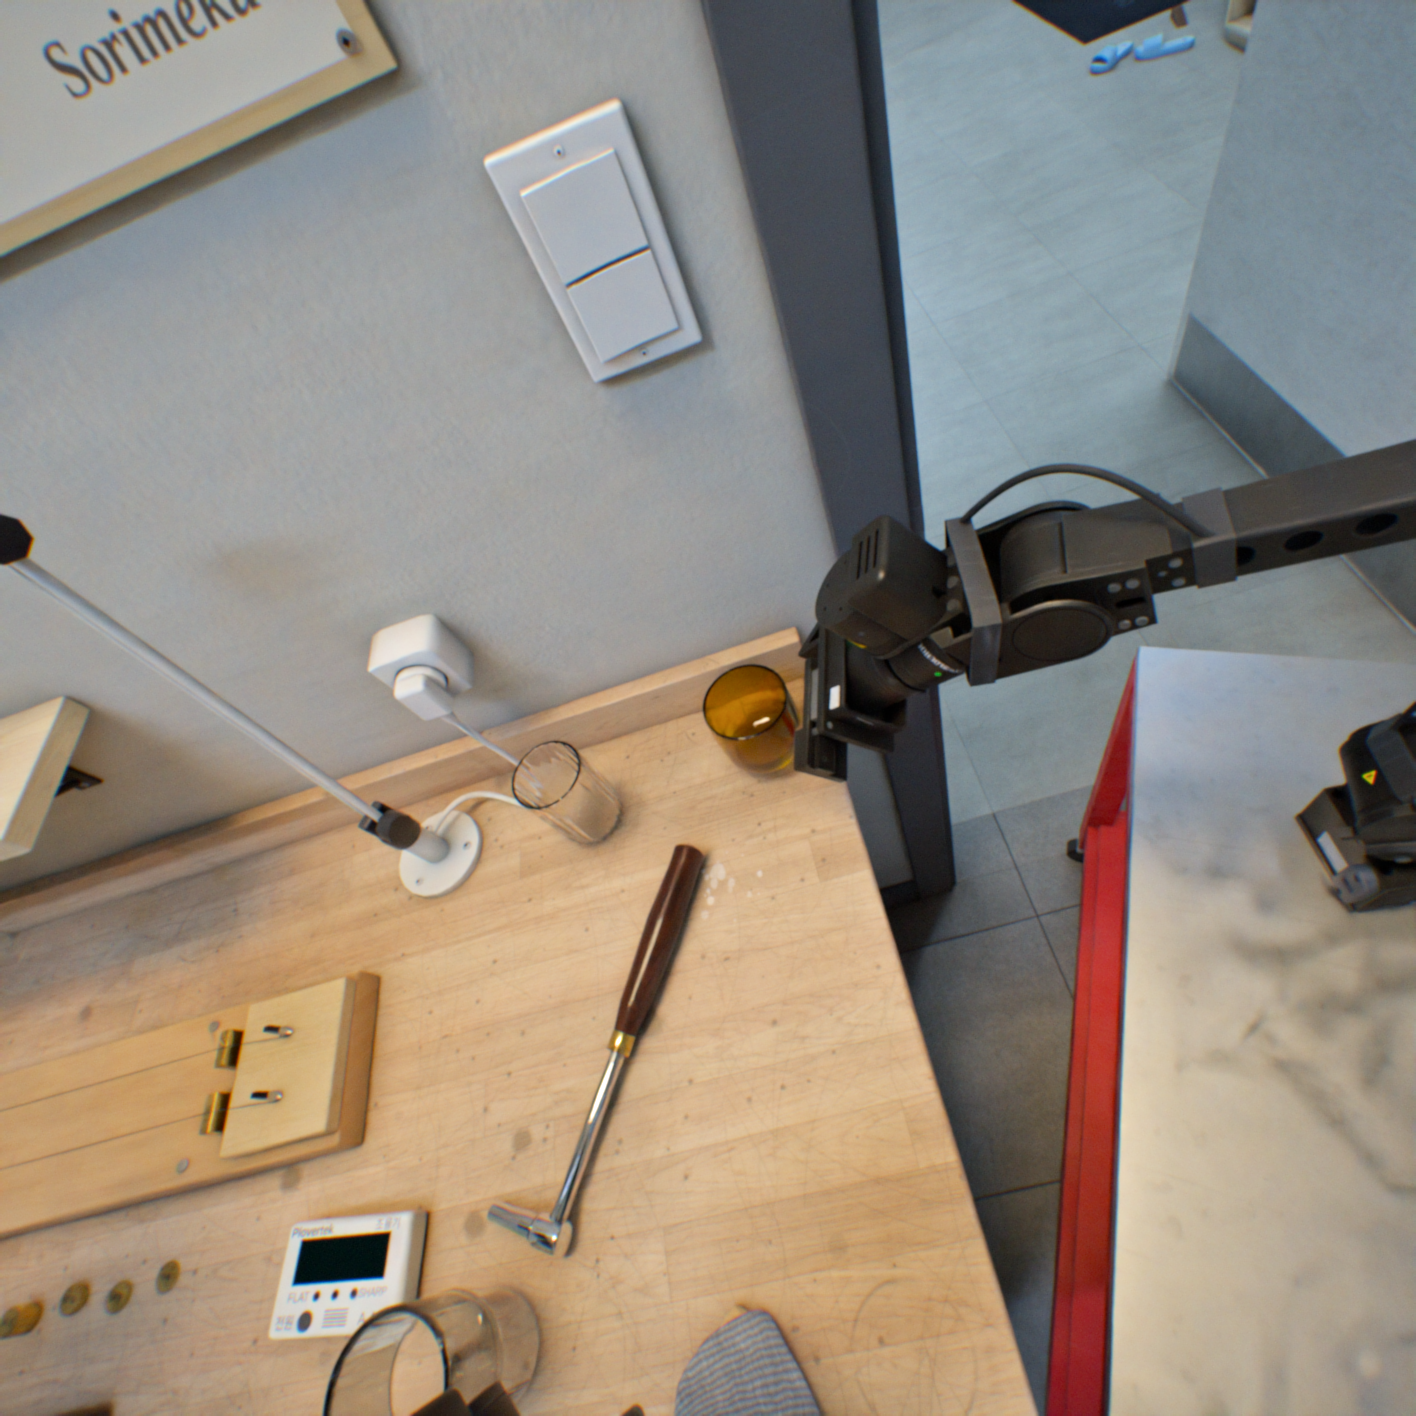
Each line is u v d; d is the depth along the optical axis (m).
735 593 0.616
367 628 0.570
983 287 2.371
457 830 0.716
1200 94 2.606
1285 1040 0.602
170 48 0.287
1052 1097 1.183
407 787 0.734
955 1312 0.434
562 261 0.367
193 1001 0.710
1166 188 2.372
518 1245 0.518
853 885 0.586
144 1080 0.643
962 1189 0.464
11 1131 0.654
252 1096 0.561
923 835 1.129
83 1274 0.597
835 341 0.435
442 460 0.463
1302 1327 0.516
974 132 2.924
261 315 0.377
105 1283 0.588
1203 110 2.548
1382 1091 0.569
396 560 0.521
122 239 0.340
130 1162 0.605
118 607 0.509
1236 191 1.489
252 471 0.446
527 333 0.409
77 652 0.535
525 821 0.711
